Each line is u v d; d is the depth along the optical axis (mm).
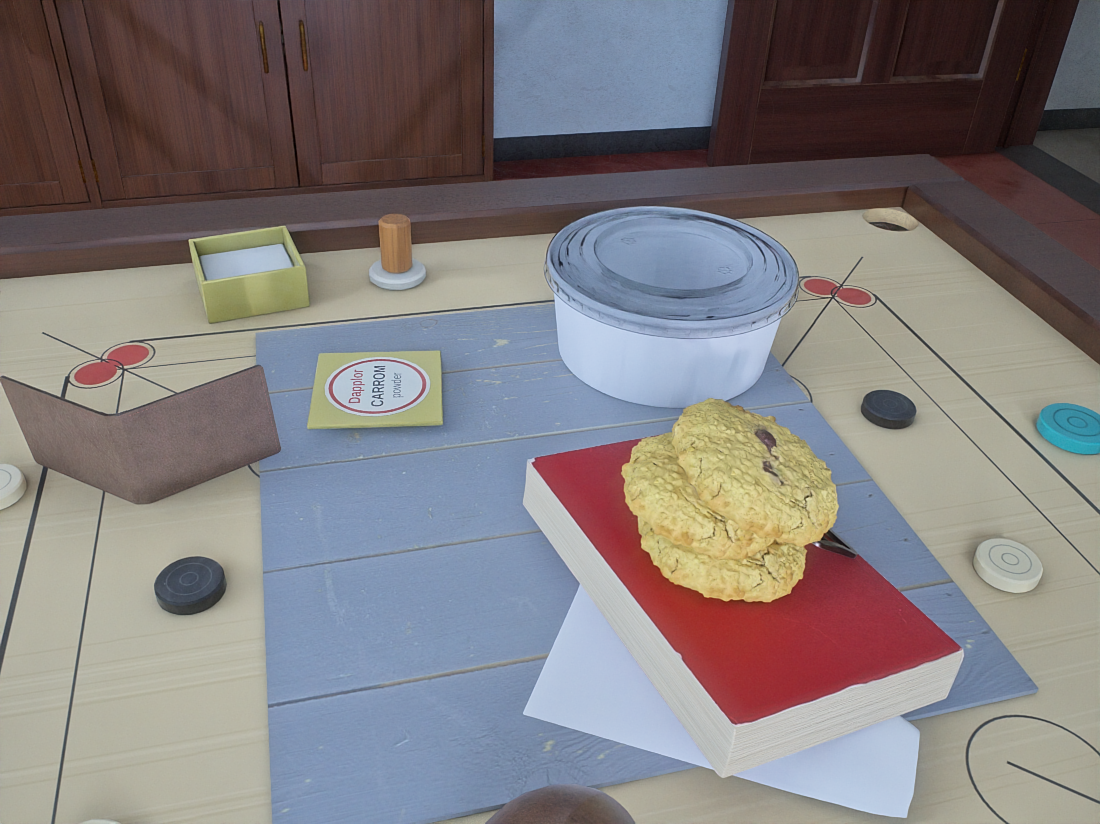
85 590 442
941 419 575
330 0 1993
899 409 567
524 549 470
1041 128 2968
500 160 2598
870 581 410
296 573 451
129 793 361
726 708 341
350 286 678
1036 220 2427
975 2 2496
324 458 520
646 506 381
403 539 472
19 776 365
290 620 428
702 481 364
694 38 2538
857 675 360
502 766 373
